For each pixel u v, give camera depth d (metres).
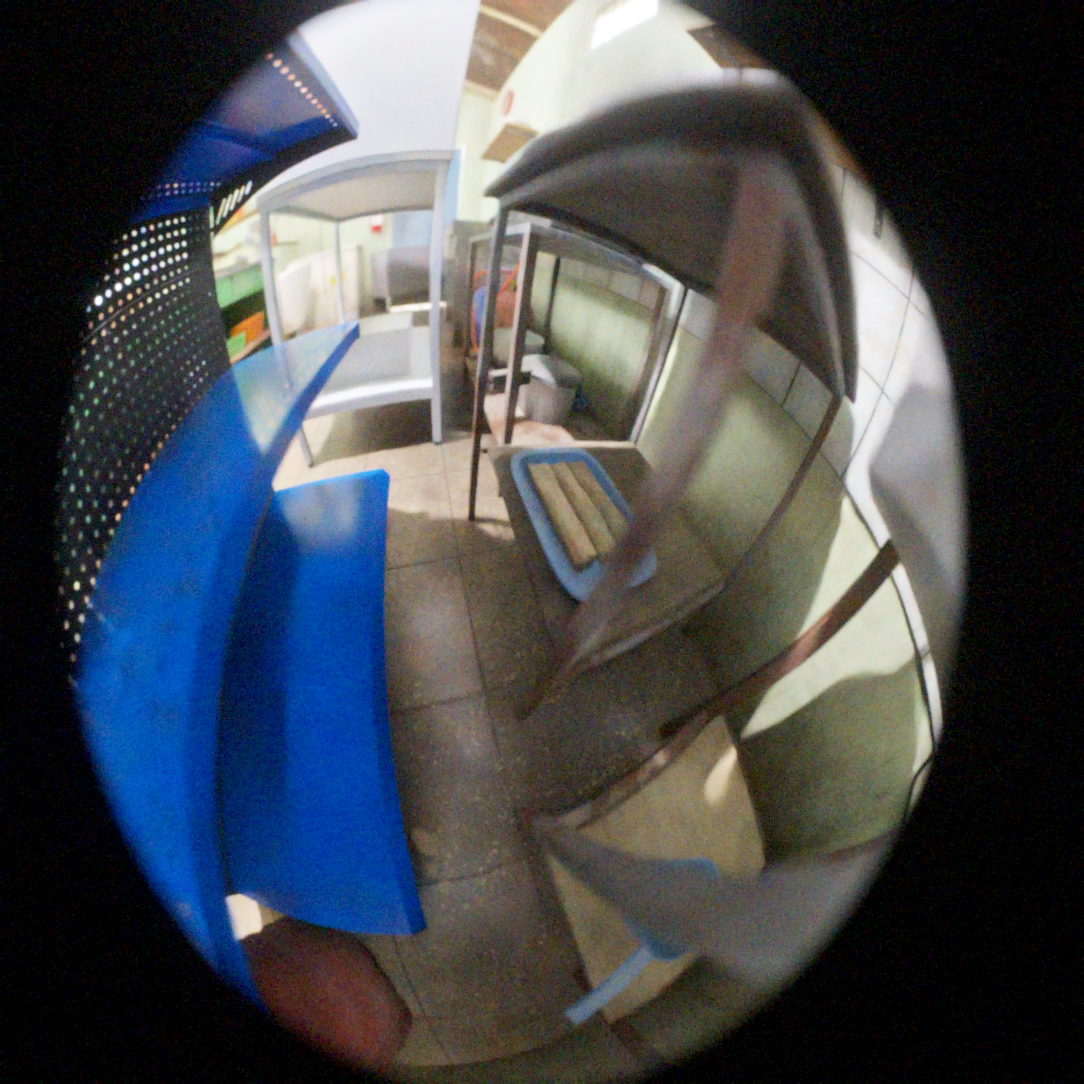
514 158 1.190
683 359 0.606
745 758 0.443
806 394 0.273
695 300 0.494
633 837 0.253
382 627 0.481
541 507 0.555
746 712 0.473
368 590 0.496
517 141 0.958
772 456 0.400
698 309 0.496
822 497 0.279
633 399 0.798
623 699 0.572
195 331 0.178
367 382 0.859
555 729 0.521
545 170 0.168
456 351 1.782
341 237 1.870
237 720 0.262
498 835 0.377
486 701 0.541
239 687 0.299
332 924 0.125
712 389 0.094
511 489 0.579
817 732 0.234
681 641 0.678
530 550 0.490
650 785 0.302
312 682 0.365
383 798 0.293
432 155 0.358
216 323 0.238
